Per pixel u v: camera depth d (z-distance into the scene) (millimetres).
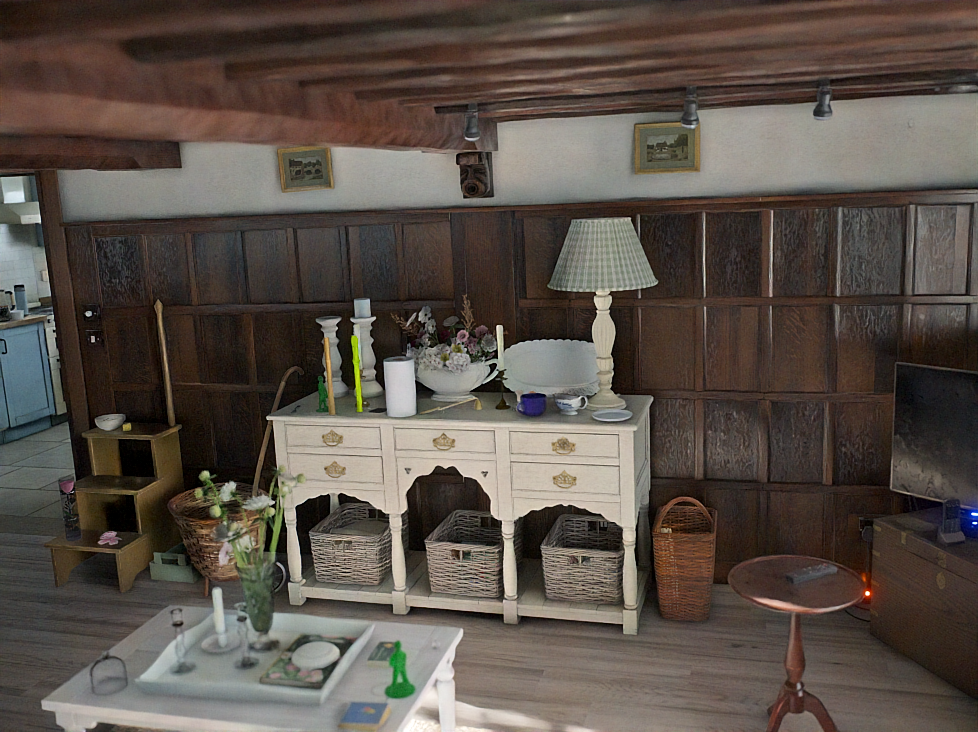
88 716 2560
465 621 4005
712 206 3942
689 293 4050
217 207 4603
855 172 3796
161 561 4557
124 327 4861
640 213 4032
